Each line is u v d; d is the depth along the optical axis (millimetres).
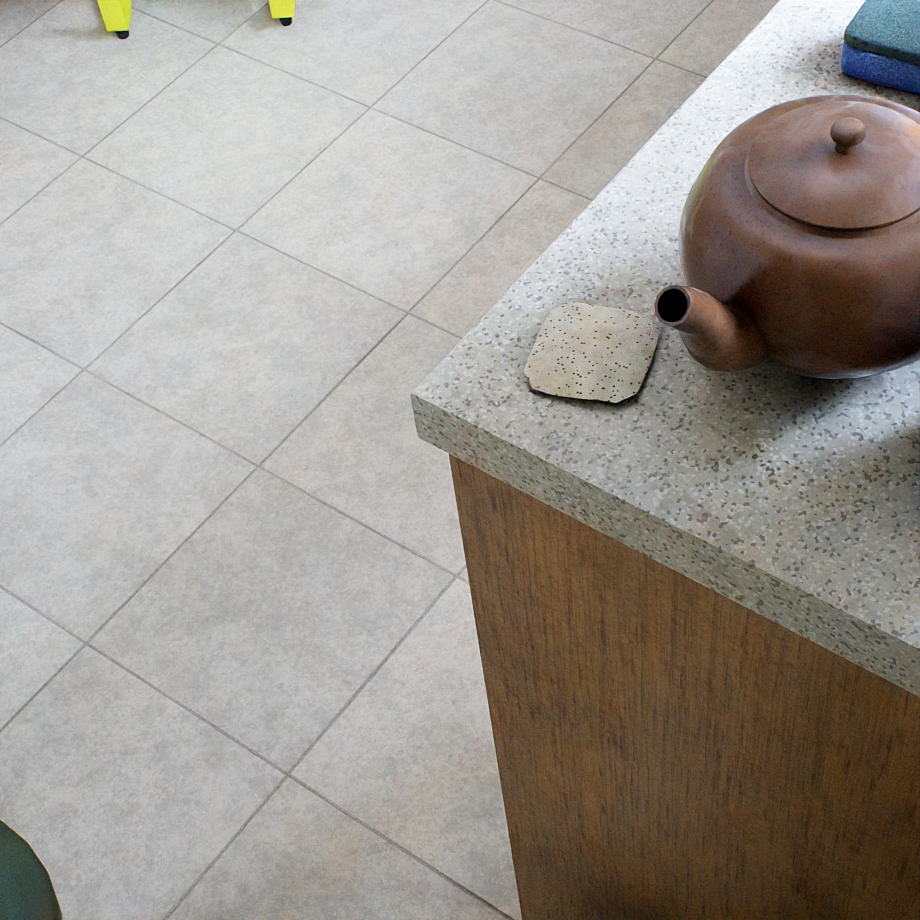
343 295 2216
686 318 755
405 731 1792
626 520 836
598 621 933
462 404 872
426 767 1763
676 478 830
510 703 1089
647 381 871
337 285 2228
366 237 2282
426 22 2574
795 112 828
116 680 1865
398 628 1876
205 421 2096
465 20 2568
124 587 1945
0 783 1795
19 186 2413
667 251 930
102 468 2062
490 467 884
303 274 2247
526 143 2376
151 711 1835
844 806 906
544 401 869
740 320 798
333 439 2059
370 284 2224
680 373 873
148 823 1749
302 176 2373
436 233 2275
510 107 2429
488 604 1005
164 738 1812
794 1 1061
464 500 931
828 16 1049
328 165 2383
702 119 998
